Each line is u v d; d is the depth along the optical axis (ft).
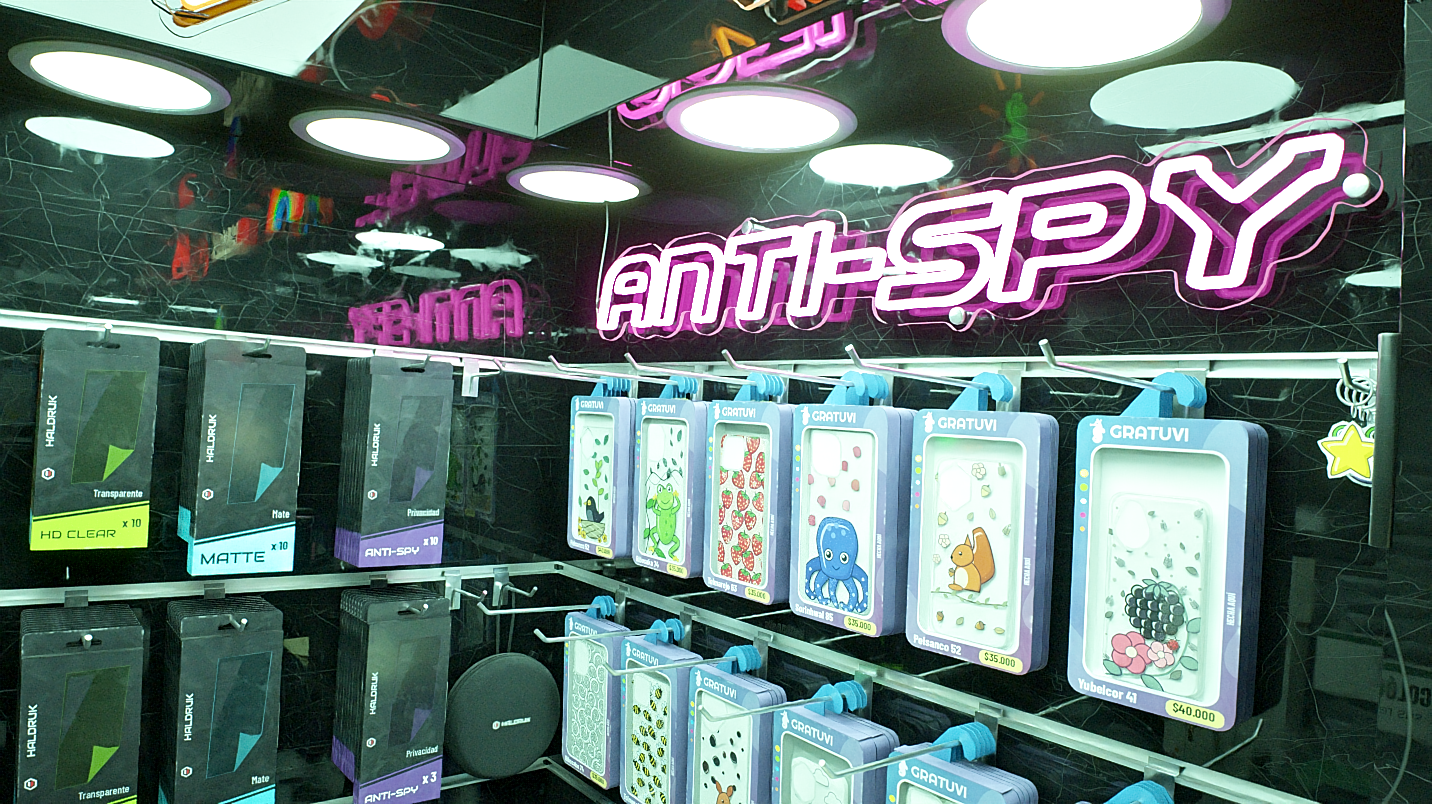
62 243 2.991
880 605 2.510
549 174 3.636
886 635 2.560
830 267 2.855
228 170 3.318
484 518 4.017
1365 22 1.809
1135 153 2.191
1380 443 1.189
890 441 2.506
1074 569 2.100
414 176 3.774
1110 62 2.201
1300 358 1.880
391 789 3.392
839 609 2.635
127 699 2.759
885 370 2.091
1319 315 1.856
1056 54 2.183
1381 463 1.186
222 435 2.996
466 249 3.932
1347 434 1.597
